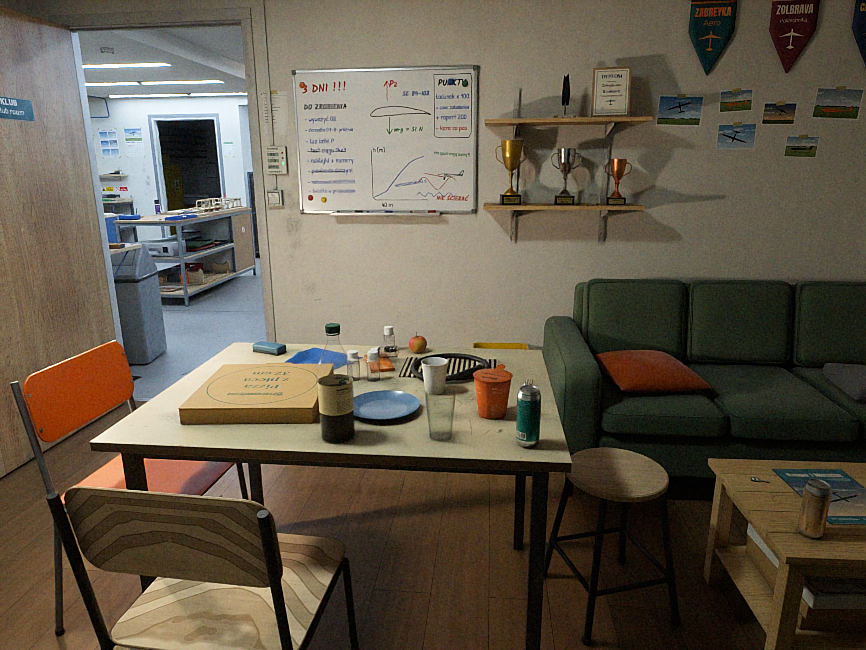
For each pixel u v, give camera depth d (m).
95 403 1.812
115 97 8.636
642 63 2.752
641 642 1.717
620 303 2.762
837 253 2.874
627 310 2.762
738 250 2.919
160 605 1.261
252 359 1.939
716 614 1.822
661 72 2.753
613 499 1.647
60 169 2.945
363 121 2.938
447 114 2.888
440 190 2.984
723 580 1.971
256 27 2.890
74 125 3.030
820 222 2.846
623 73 2.671
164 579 1.338
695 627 1.771
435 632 1.760
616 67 2.679
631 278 3.008
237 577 1.062
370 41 2.852
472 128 2.892
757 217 2.870
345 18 2.837
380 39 2.845
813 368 2.748
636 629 1.765
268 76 2.932
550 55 2.784
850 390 2.359
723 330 2.728
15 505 2.443
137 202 9.007
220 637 1.173
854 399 2.370
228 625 1.205
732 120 2.773
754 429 2.242
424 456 1.282
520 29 2.769
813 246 2.877
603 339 2.794
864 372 2.458
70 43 2.987
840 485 1.729
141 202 9.001
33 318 2.804
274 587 1.021
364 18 2.828
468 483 2.586
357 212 3.025
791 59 2.669
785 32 2.647
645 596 1.900
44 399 1.633
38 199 2.813
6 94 2.620
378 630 1.769
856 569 1.457
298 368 1.716
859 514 1.585
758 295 2.706
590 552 2.118
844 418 2.219
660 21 2.700
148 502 1.021
